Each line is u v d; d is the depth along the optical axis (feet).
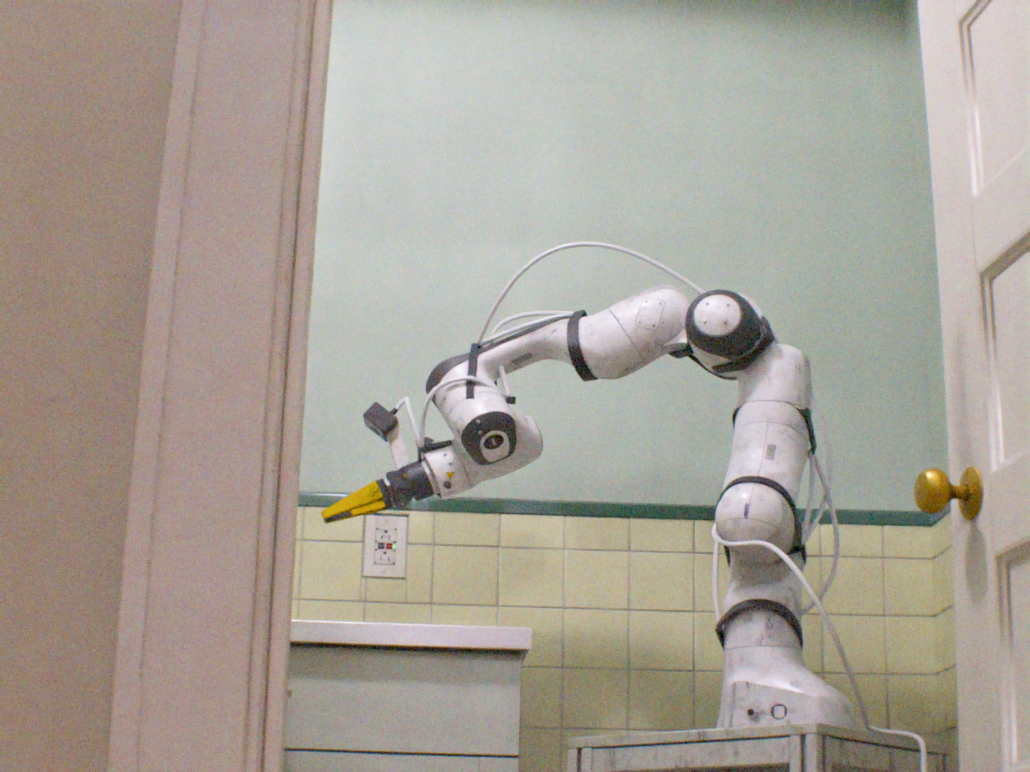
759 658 8.242
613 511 10.297
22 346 3.594
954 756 9.655
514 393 10.525
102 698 3.380
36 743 3.343
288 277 3.724
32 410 3.553
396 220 10.829
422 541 10.183
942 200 7.127
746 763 7.598
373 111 11.054
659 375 10.616
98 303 3.634
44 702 3.370
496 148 11.024
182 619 3.383
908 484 10.496
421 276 10.723
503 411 9.005
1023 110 6.490
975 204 6.792
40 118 3.759
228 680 3.352
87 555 3.467
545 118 11.111
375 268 10.722
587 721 9.912
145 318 3.557
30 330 3.606
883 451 10.552
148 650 3.360
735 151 11.120
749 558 8.468
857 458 10.528
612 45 11.307
